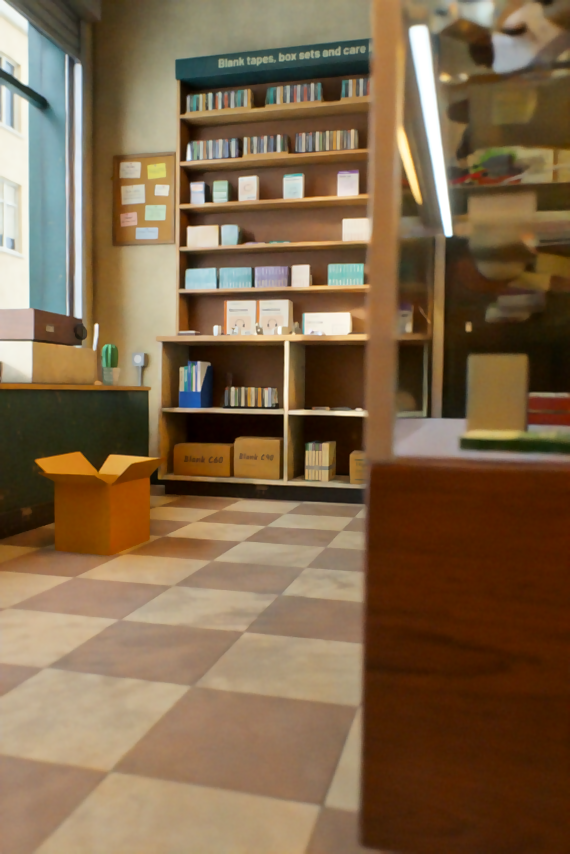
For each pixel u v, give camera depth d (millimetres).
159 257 3944
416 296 3600
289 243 3605
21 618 1652
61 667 1365
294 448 3573
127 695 1244
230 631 1582
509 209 793
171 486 3636
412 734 688
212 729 1123
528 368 1106
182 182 3774
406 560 682
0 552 2313
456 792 680
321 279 3716
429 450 778
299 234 3734
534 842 664
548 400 1433
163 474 3632
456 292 1772
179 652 1451
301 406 3697
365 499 691
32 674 1330
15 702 1211
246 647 1484
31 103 3691
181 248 3749
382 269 675
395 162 668
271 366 3804
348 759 1037
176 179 3736
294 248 3664
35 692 1251
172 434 3729
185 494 3619
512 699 663
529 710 660
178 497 3544
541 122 1099
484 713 670
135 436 3512
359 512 3169
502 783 669
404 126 3466
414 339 3254
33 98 3637
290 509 3224
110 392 3258
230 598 1832
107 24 3959
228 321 3750
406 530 680
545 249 1716
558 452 739
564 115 1070
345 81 3538
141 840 845
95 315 4056
